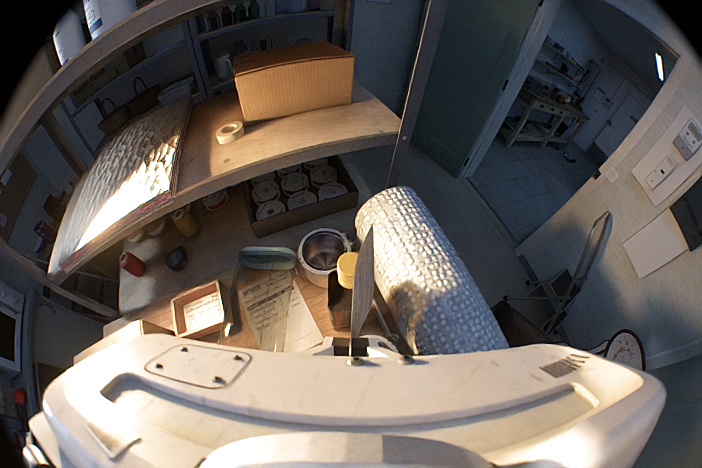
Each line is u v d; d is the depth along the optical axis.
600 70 1.932
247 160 0.349
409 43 1.486
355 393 0.056
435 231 0.418
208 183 0.333
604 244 0.965
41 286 0.535
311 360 0.075
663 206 0.494
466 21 0.939
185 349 0.066
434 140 1.988
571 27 1.130
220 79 0.991
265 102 0.365
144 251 0.579
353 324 0.152
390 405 0.051
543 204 2.156
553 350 0.075
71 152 0.247
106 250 1.366
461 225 1.829
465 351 0.333
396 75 1.803
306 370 0.067
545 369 0.061
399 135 0.432
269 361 0.070
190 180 0.322
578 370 0.055
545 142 2.733
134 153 0.315
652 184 0.494
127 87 0.719
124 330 0.301
